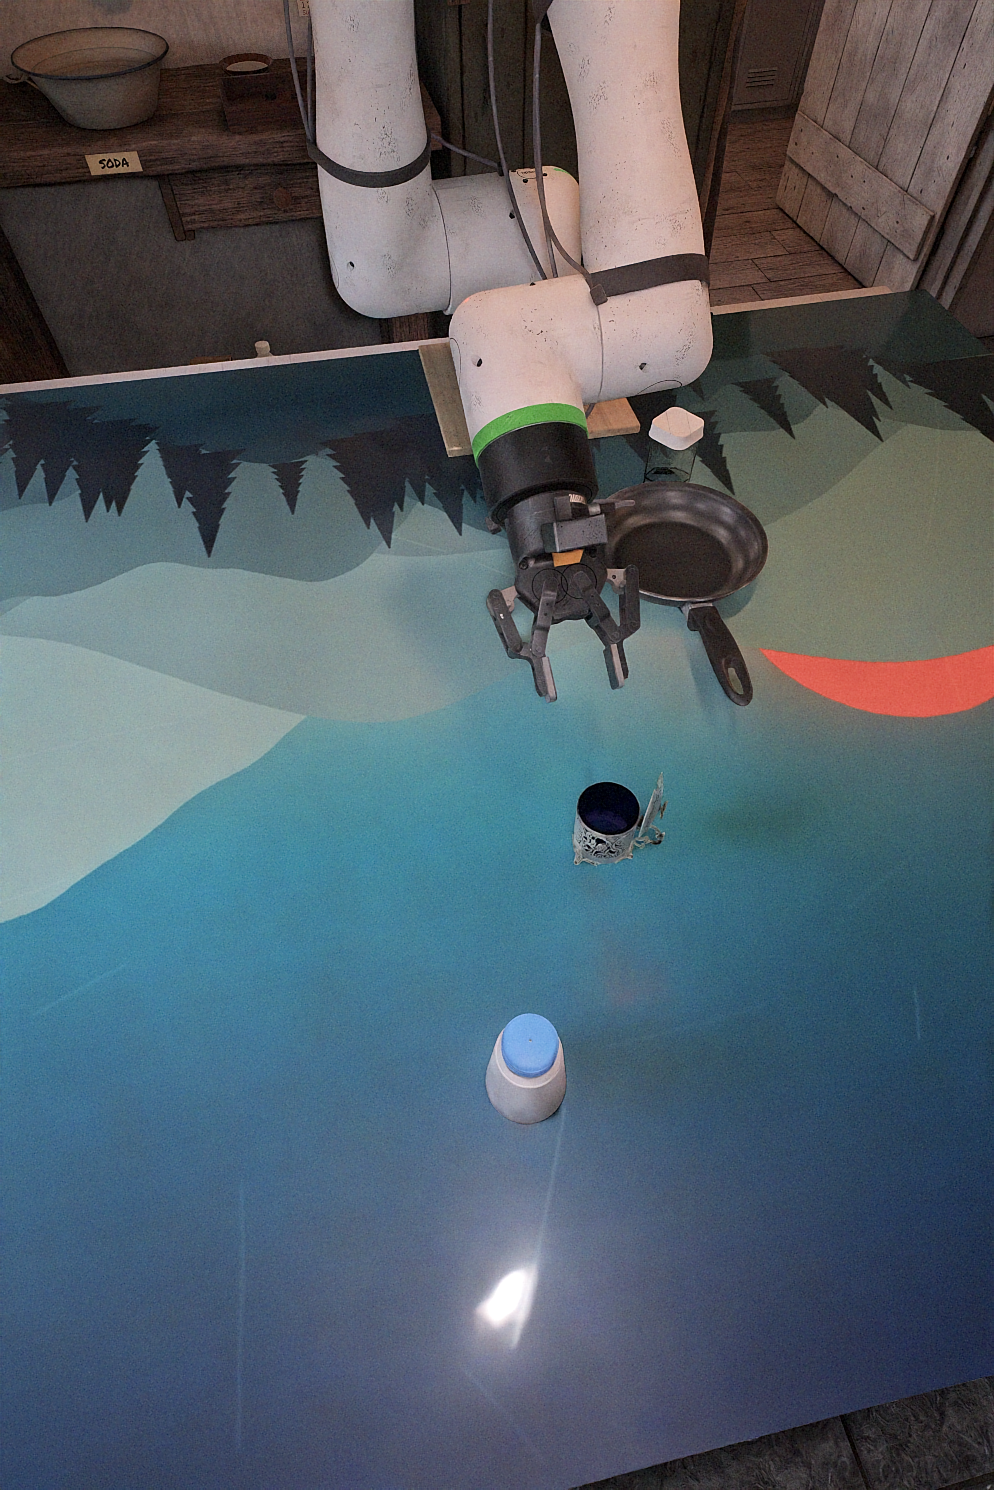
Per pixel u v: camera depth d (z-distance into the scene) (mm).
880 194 2679
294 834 743
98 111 1460
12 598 922
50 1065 628
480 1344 526
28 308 1903
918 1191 575
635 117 649
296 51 1726
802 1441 1087
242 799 765
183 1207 572
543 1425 503
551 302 674
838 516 996
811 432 1096
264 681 849
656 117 651
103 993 659
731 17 1552
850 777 775
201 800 765
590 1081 617
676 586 922
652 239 665
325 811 757
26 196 1823
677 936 684
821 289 2875
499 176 934
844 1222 564
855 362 1194
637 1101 609
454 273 939
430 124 1532
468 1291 542
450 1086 616
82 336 2074
